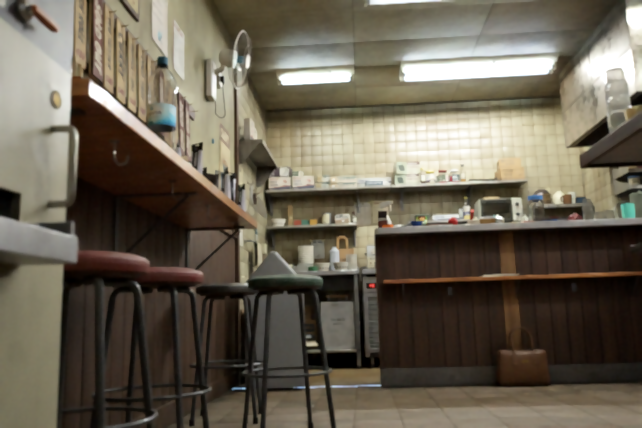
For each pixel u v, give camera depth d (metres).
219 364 3.532
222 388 3.530
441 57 4.687
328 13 3.947
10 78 0.826
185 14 3.104
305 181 5.484
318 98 5.500
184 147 2.989
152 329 2.429
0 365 0.778
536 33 4.325
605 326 3.614
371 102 5.646
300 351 3.660
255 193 4.774
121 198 2.164
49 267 0.910
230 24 4.055
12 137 0.825
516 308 3.665
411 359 3.657
